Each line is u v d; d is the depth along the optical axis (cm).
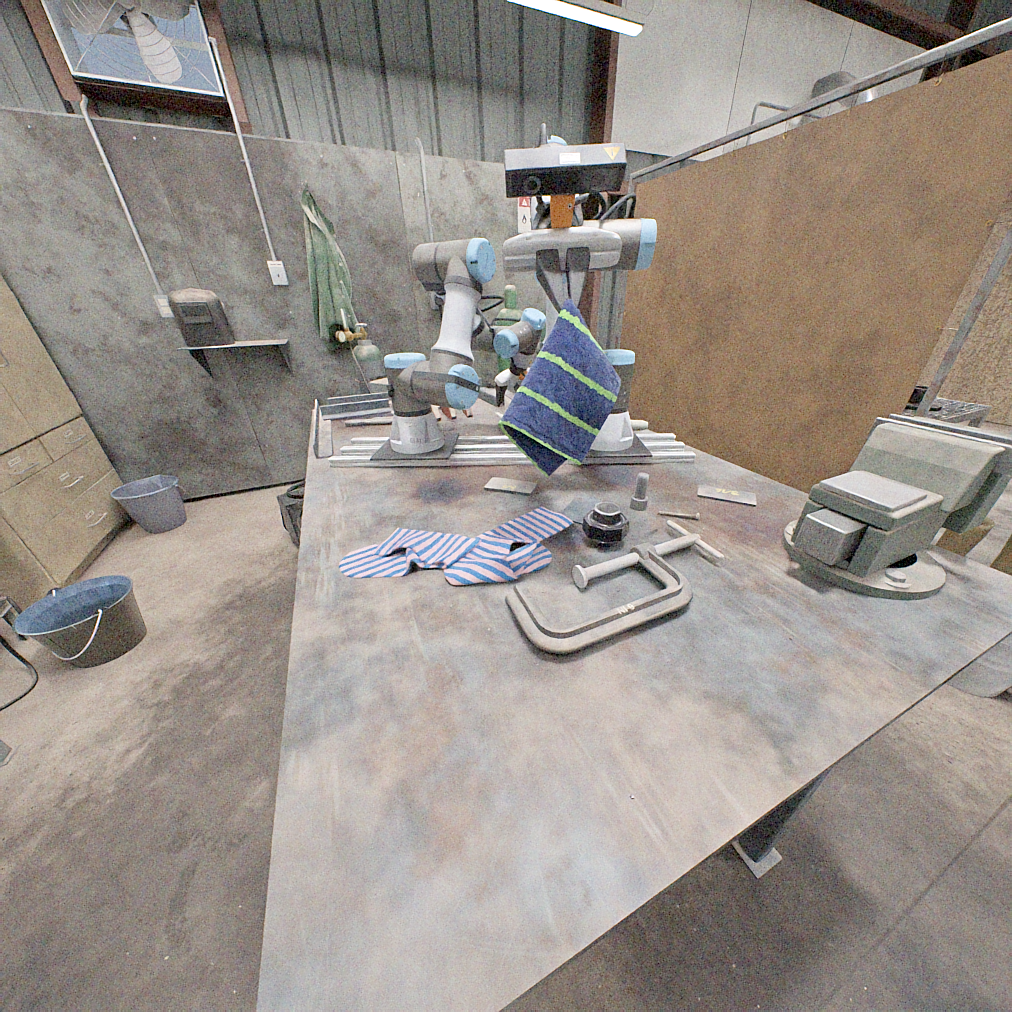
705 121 308.3
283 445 271.7
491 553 57.1
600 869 26.0
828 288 148.8
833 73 321.8
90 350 211.1
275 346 244.6
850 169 135.0
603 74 266.8
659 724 34.7
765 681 38.4
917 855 94.2
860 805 103.5
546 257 42.9
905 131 121.5
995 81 104.3
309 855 26.9
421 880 25.7
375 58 223.5
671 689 37.8
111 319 209.2
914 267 126.2
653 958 80.3
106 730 125.0
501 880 25.6
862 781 108.6
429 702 37.0
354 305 252.3
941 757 113.9
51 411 194.2
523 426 42.3
